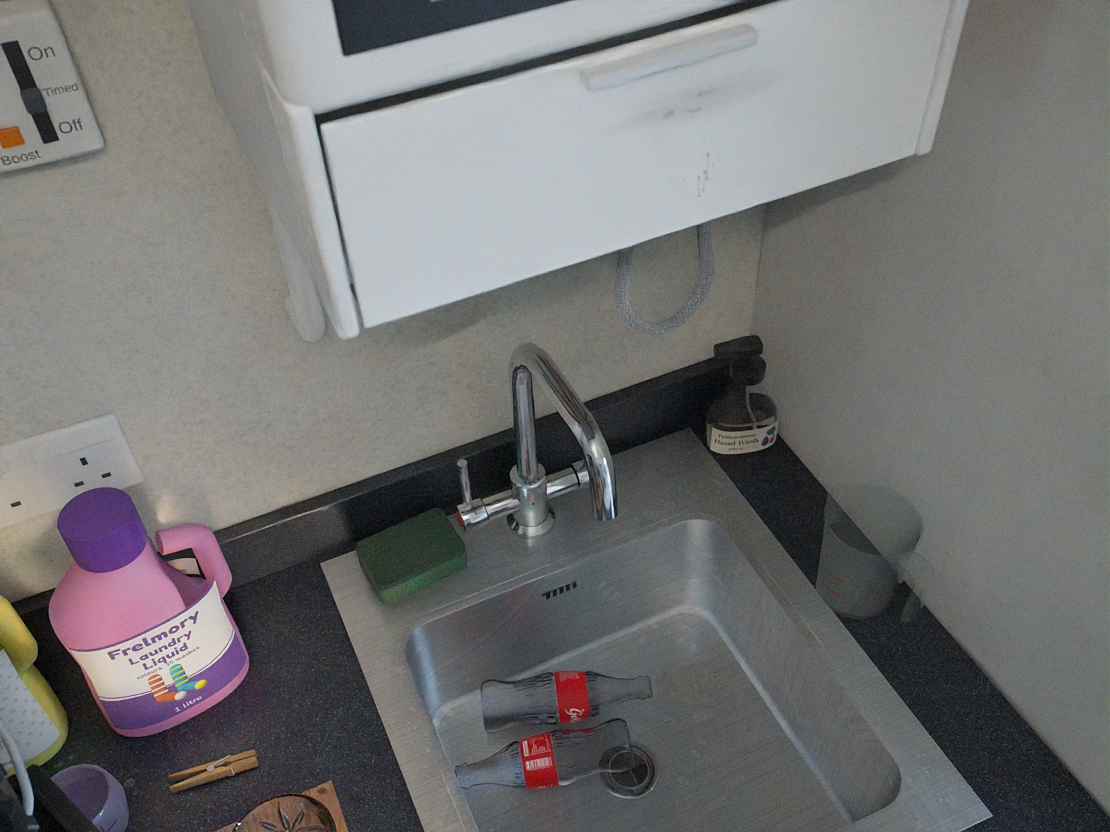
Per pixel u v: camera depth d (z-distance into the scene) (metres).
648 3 0.592
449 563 1.149
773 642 1.168
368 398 1.103
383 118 0.570
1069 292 0.820
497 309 1.098
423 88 0.620
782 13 0.633
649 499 1.225
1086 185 0.776
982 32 0.818
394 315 0.654
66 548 1.068
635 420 1.265
